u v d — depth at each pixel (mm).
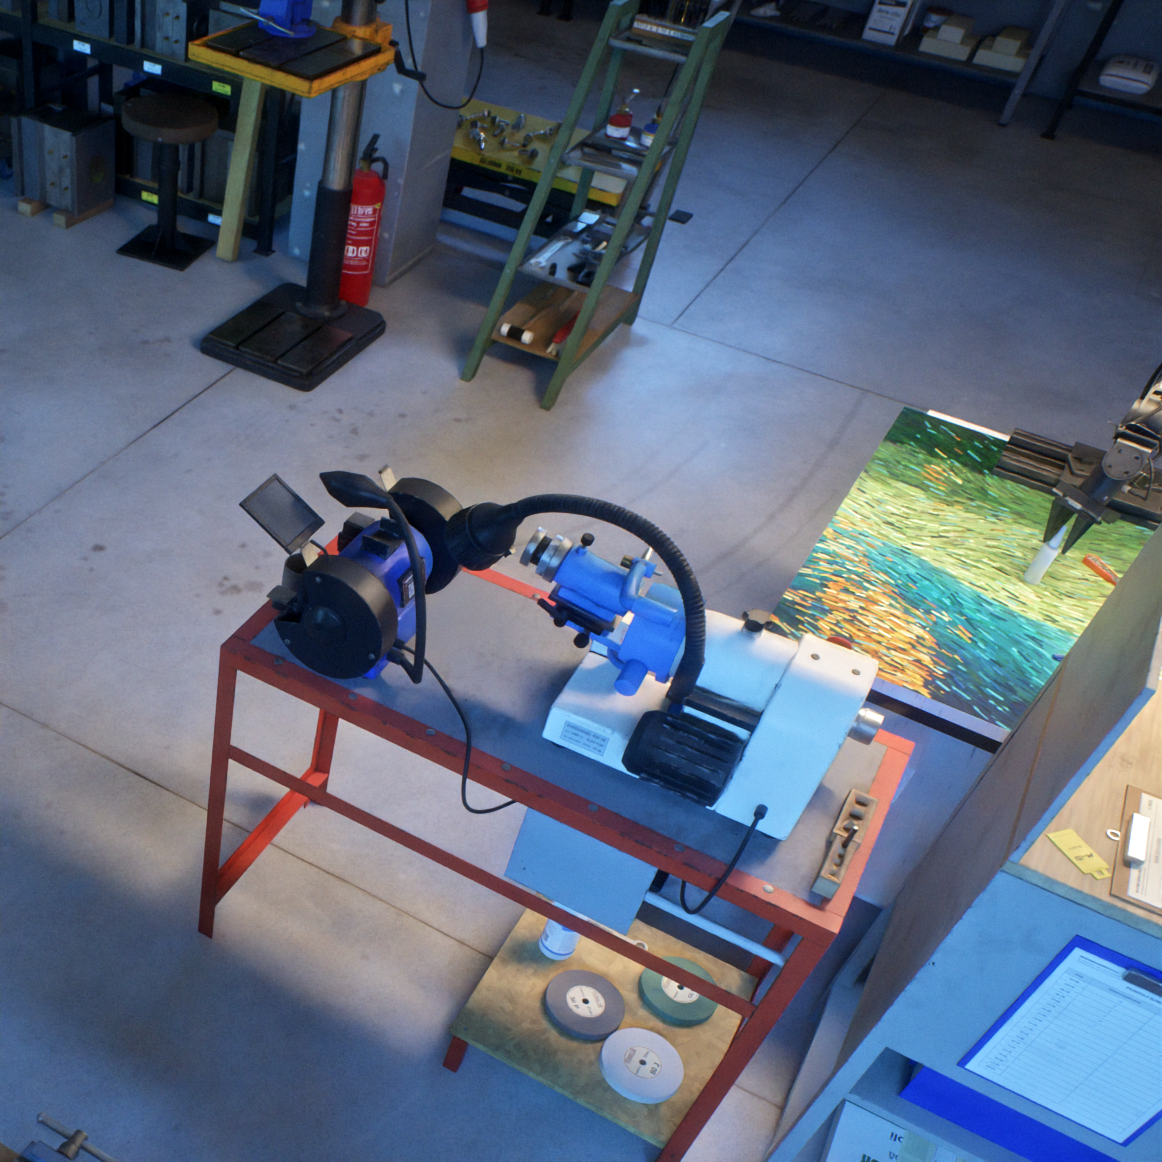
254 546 3659
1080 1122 1816
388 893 2824
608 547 3759
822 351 4667
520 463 4038
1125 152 6255
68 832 2889
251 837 2736
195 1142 2391
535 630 2215
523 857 2053
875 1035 1933
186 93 4859
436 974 2683
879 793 1992
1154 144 6356
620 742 1936
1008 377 4617
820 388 4480
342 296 4639
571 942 2518
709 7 4151
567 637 2207
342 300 4543
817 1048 2448
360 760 3099
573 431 4187
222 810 2413
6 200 5127
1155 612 1548
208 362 4350
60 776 3005
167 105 4585
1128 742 1807
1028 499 2674
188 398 4185
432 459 4024
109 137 4895
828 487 4050
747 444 4197
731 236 5307
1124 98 6102
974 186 5839
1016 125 6424
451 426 4164
